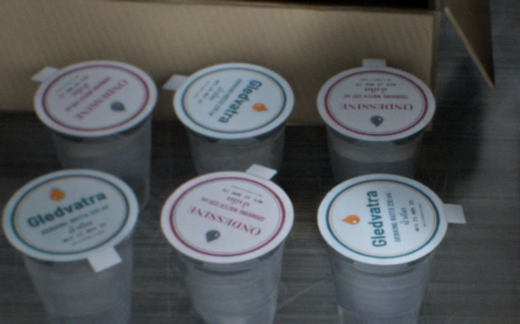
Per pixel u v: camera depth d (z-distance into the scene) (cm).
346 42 88.1
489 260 86.6
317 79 89.0
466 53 102.9
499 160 93.9
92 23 87.2
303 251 86.3
